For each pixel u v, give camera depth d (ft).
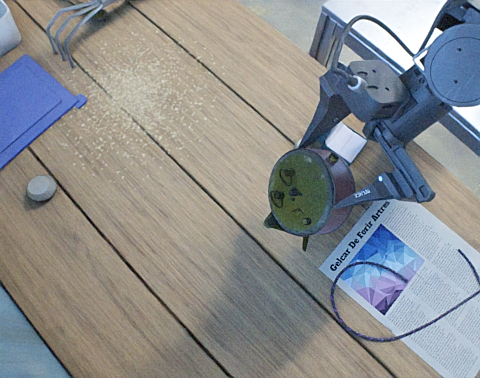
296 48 2.339
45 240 1.897
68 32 2.351
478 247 1.934
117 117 2.146
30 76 2.199
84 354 1.720
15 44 2.275
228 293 1.834
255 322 1.791
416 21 2.517
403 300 1.832
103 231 1.923
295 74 2.271
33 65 2.237
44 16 2.397
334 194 1.461
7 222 1.924
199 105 2.181
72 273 1.846
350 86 1.057
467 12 1.023
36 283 1.823
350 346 1.760
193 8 2.434
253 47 2.333
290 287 1.850
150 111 2.161
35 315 1.772
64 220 1.935
